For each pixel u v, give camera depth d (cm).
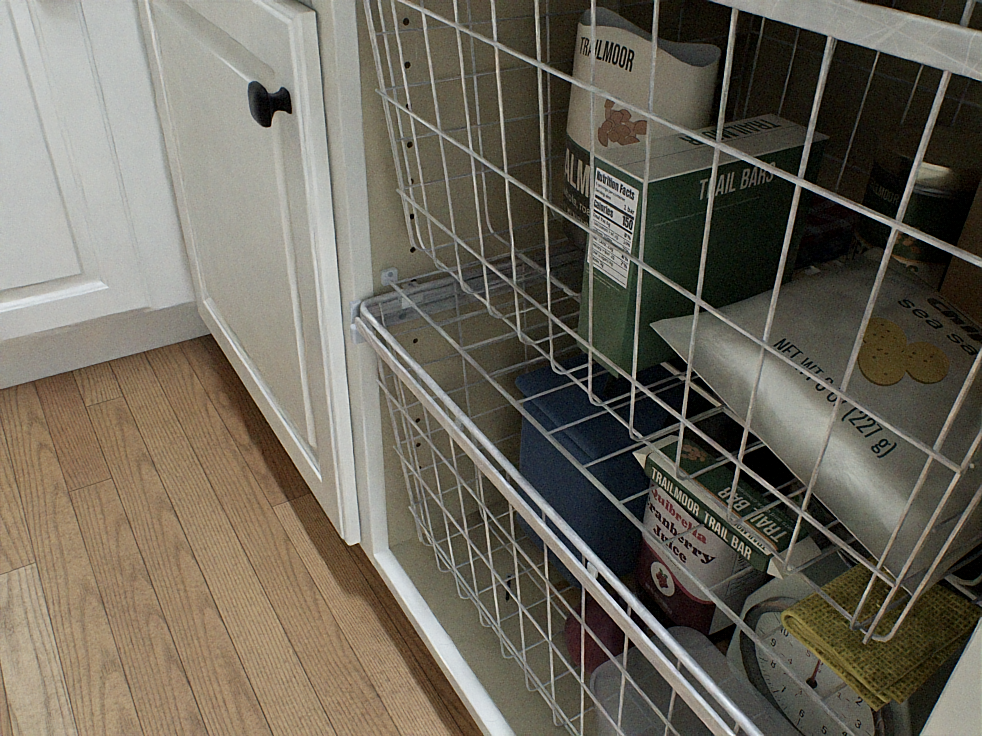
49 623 101.9
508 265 81.6
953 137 61.9
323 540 113.7
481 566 93.0
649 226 50.5
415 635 101.8
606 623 74.7
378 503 90.5
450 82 70.3
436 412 65.1
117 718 92.2
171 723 91.8
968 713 31.3
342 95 65.9
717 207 52.8
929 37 24.9
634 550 85.1
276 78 70.5
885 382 45.4
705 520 51.6
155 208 129.3
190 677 96.4
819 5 27.6
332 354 81.2
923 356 46.4
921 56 25.3
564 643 85.2
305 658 98.8
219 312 123.2
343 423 86.1
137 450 127.3
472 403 90.6
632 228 50.5
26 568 108.6
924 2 71.1
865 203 63.4
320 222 73.5
